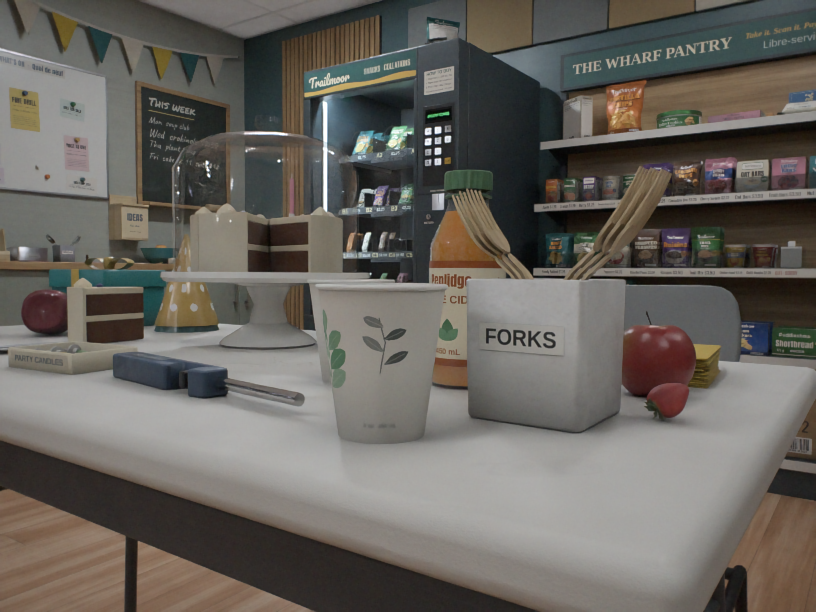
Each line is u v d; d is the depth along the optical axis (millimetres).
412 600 302
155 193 4243
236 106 4771
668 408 445
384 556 297
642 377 524
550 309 420
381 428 386
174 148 4346
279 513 332
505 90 3178
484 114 3019
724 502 300
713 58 2967
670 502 292
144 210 4052
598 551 245
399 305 375
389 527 293
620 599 235
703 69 2999
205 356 780
